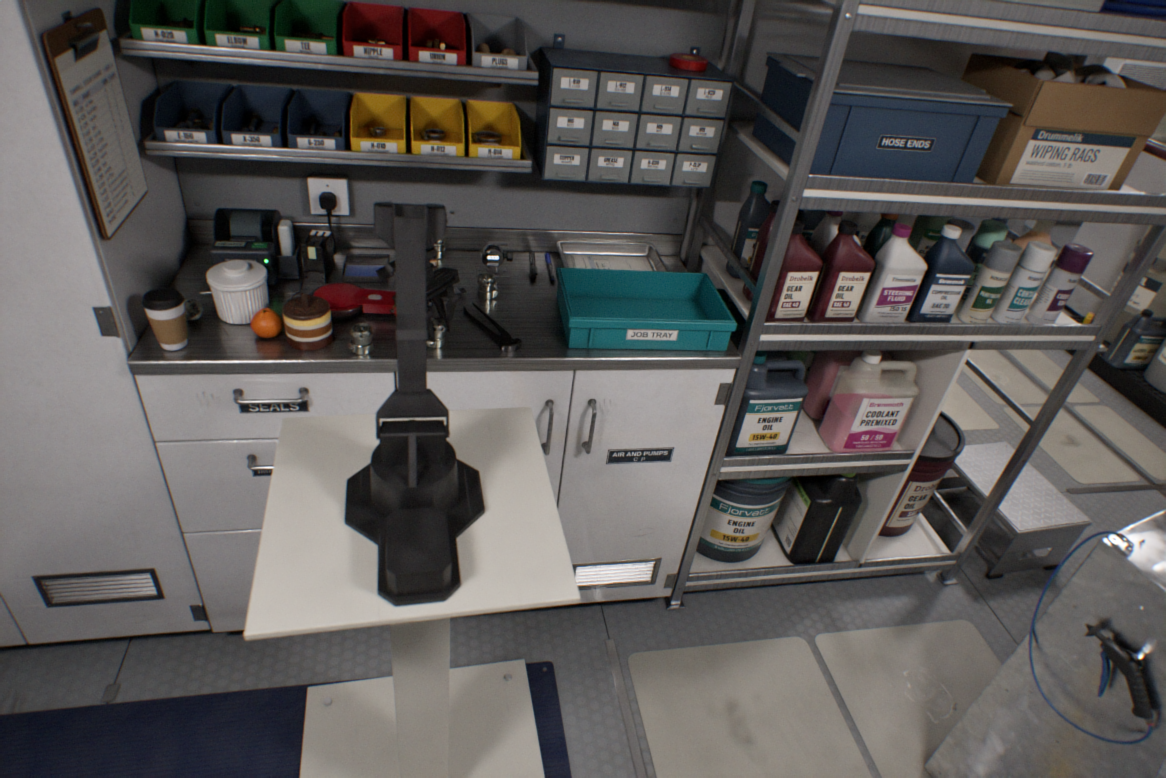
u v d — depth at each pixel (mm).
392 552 946
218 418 1407
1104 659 1313
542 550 1049
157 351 1324
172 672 1767
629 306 1657
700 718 1826
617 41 1575
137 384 1350
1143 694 1263
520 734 1726
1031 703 1489
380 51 1330
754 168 1828
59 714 1653
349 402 1441
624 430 1620
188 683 1749
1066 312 4080
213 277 1380
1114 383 3433
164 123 1384
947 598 2247
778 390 1729
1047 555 2347
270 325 1374
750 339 1568
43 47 1032
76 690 1705
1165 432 3175
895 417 1840
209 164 1573
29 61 1013
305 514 1052
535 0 1498
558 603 985
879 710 1902
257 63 1291
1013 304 1716
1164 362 3253
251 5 1406
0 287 1191
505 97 1603
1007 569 2332
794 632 2076
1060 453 2948
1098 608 1331
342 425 1220
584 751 1726
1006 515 2255
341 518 1054
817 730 1836
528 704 1790
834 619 2130
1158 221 1582
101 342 1280
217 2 1337
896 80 1440
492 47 1530
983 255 1759
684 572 2018
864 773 1758
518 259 1797
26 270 1182
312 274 1579
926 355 1850
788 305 1578
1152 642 1257
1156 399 3236
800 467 1849
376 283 1619
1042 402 3255
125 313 1296
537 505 1121
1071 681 1403
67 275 1199
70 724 1637
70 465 1421
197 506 1527
